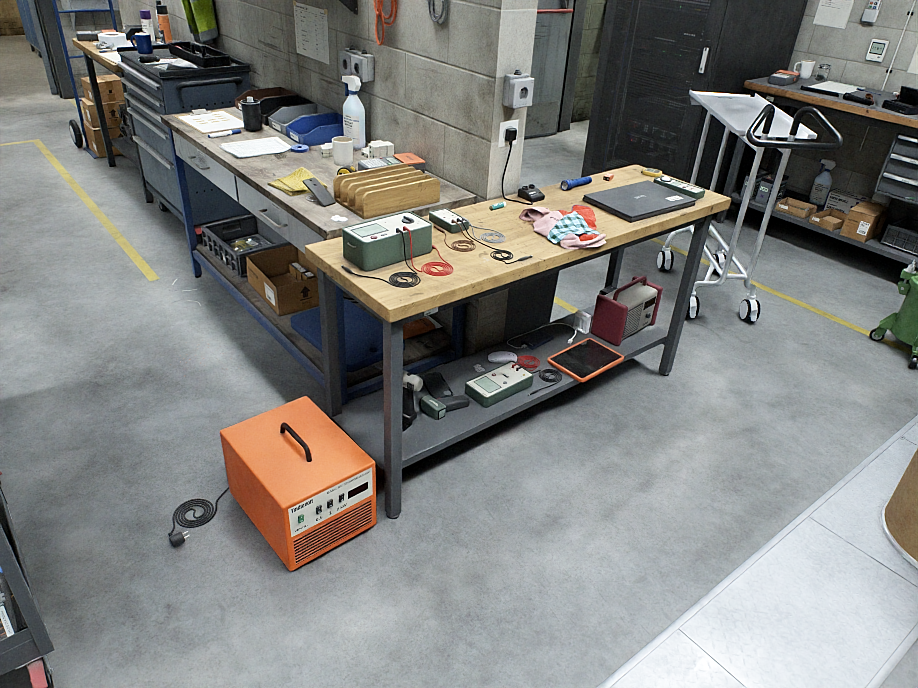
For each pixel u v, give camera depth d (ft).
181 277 11.370
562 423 8.629
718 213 14.565
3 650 5.016
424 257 6.447
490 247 6.695
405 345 8.943
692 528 7.250
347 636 5.985
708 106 10.513
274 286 9.188
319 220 7.061
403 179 7.417
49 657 5.685
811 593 6.608
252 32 11.235
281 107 9.853
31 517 6.925
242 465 6.539
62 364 9.150
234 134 9.425
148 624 5.986
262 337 9.955
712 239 13.861
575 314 9.353
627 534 7.134
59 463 7.589
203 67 11.385
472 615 6.225
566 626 6.178
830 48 13.495
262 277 9.517
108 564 6.493
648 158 14.083
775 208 13.781
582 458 8.093
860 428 8.850
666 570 6.765
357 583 6.454
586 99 20.949
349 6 8.627
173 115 10.064
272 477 6.291
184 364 9.291
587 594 6.480
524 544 6.952
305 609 6.190
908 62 12.543
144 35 11.919
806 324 11.093
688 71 12.810
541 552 6.876
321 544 6.541
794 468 8.133
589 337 9.281
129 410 8.417
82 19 19.755
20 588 4.861
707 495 7.677
